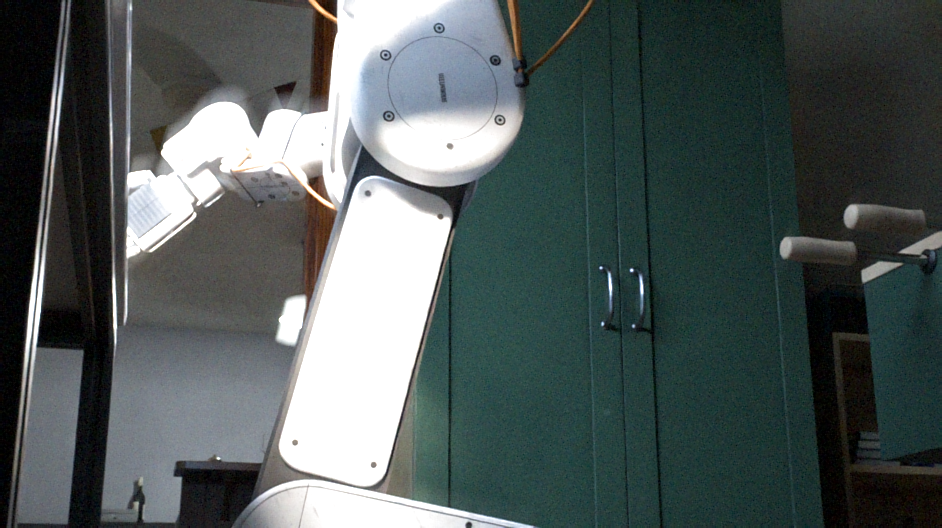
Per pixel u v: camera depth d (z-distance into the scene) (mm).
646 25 2931
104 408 1630
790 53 3584
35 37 434
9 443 395
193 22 4091
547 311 2657
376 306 1063
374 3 1084
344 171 1207
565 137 2788
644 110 2864
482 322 2610
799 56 3589
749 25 3011
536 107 2789
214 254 6550
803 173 3480
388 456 1030
